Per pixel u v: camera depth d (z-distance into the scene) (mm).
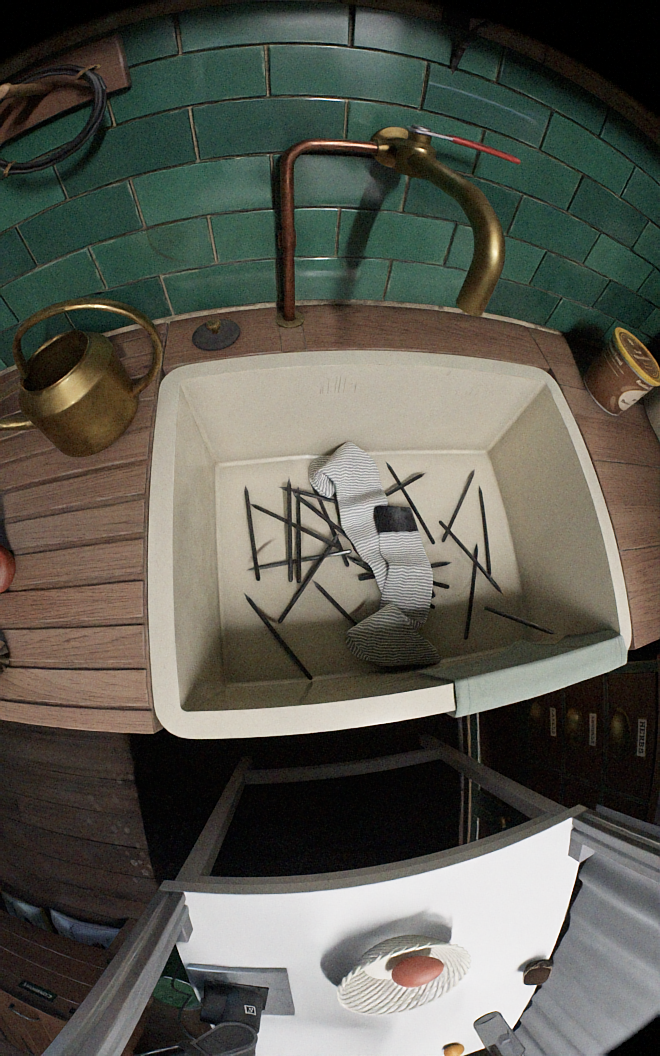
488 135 139
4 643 332
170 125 149
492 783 615
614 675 453
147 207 252
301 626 577
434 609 579
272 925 333
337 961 310
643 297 290
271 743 1149
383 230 314
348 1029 249
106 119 115
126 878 1001
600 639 354
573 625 438
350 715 329
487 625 571
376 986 275
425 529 605
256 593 590
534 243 282
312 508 603
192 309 428
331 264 372
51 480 395
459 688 327
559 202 197
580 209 192
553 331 463
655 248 176
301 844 1055
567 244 261
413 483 631
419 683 375
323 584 592
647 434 408
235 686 552
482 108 102
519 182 193
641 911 141
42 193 178
